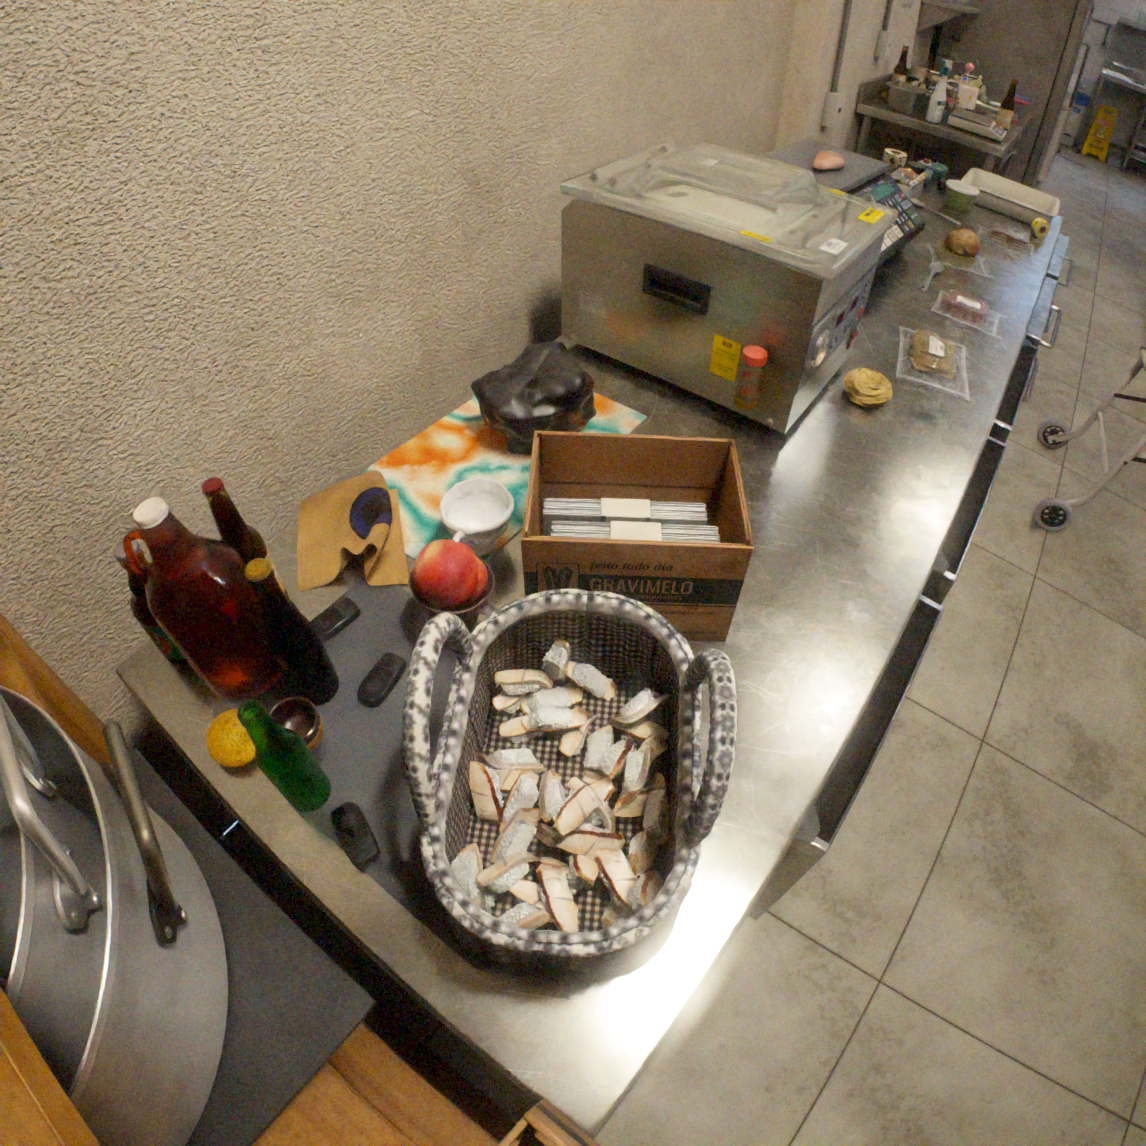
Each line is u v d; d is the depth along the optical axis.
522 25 1.009
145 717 1.063
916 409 1.256
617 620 0.765
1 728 0.330
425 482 1.093
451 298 1.230
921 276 1.659
